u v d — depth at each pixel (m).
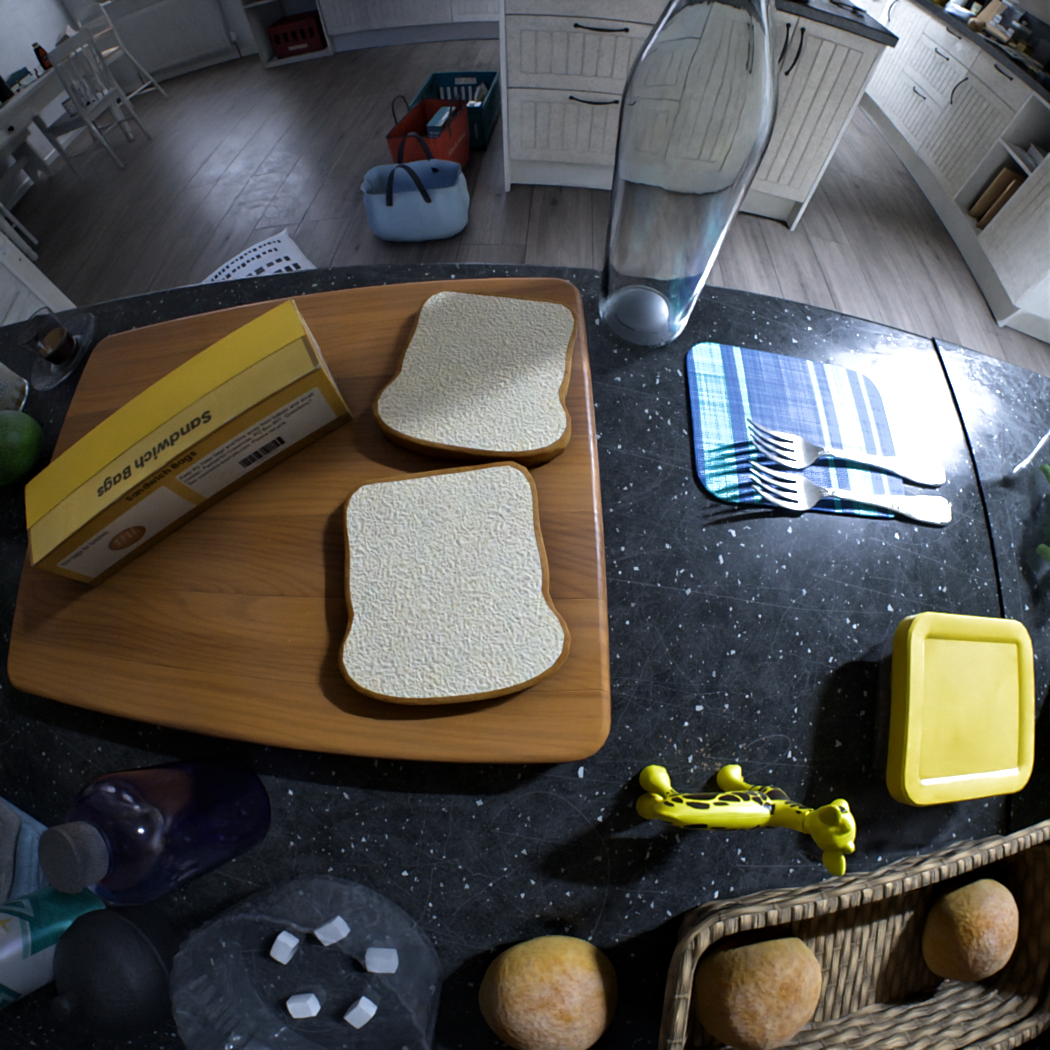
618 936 0.208
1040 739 0.227
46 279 0.897
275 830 0.226
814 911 0.157
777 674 0.255
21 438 0.265
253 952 0.198
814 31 0.868
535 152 1.500
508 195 1.680
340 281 0.352
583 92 1.240
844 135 2.051
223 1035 0.175
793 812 0.170
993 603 0.263
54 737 0.234
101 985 0.129
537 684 0.222
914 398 0.319
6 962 0.116
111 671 0.219
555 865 0.224
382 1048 0.180
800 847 0.220
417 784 0.239
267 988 0.190
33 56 1.733
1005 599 0.264
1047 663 0.245
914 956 0.179
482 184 1.710
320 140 1.914
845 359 0.329
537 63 1.148
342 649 0.215
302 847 0.224
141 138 2.193
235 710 0.216
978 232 1.549
